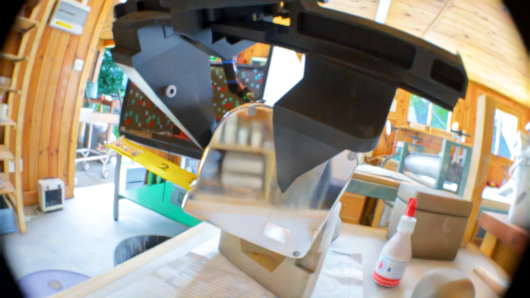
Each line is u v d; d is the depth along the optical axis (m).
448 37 1.637
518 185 0.389
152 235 0.937
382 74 0.067
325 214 0.150
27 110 1.264
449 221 0.391
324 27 0.077
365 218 2.771
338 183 0.145
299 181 0.146
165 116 2.283
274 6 0.083
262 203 0.152
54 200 1.490
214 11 0.077
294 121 0.068
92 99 3.333
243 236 0.160
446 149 0.642
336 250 0.421
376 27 0.063
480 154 0.447
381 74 0.067
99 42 3.930
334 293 0.279
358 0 1.659
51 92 1.475
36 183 1.446
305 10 0.071
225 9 0.080
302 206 0.149
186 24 0.070
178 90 0.127
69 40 1.493
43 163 1.512
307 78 0.078
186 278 0.259
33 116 1.339
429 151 2.072
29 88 1.236
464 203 0.382
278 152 0.091
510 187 1.038
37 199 1.448
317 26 0.078
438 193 0.430
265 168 0.147
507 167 2.009
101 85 16.612
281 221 0.153
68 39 1.478
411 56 0.065
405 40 0.059
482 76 2.048
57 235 1.217
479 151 0.452
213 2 0.063
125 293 0.195
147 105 2.006
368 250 0.436
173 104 0.127
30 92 1.256
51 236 1.167
